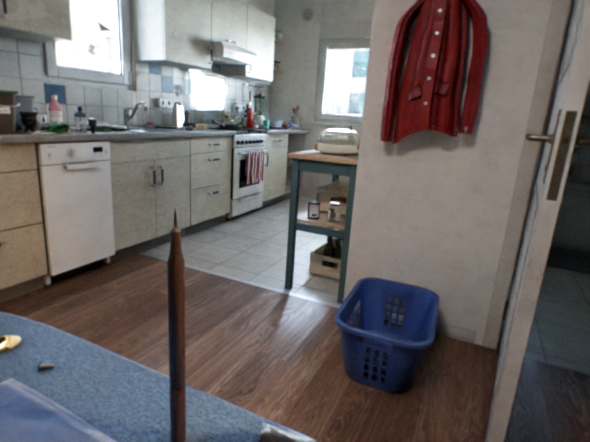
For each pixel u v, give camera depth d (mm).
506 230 1813
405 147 1949
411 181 1969
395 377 1556
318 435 1363
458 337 2009
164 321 2037
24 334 372
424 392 1609
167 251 3033
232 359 1755
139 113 3413
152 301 2240
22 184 2073
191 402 297
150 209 2922
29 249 2163
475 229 1880
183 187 3210
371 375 1599
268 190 4525
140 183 2795
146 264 2761
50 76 2717
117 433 266
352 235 2169
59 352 348
